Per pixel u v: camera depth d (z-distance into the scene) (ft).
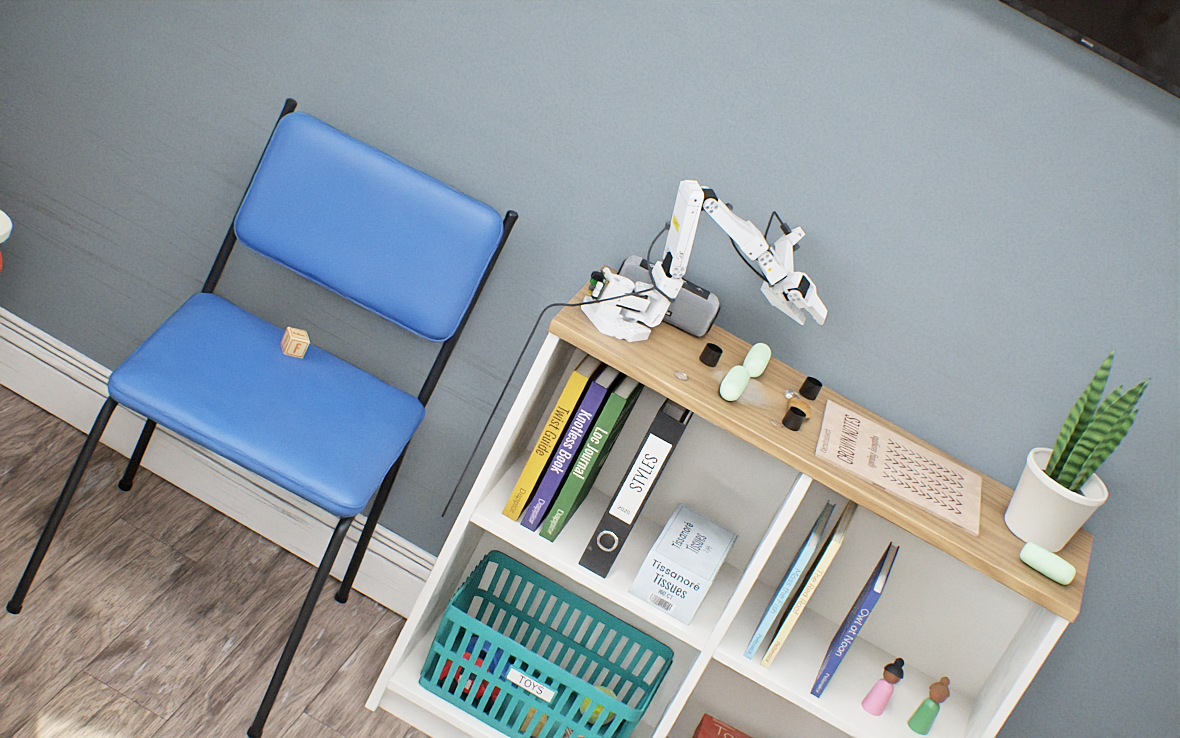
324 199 12.187
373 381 12.450
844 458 11.519
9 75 13.065
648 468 11.706
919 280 11.987
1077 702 12.511
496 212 12.132
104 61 12.870
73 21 12.843
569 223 12.421
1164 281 11.632
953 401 12.150
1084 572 11.640
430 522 13.251
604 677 13.162
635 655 12.936
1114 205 11.577
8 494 12.800
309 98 12.600
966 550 11.272
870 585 11.860
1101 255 11.678
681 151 12.116
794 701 11.842
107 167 13.082
